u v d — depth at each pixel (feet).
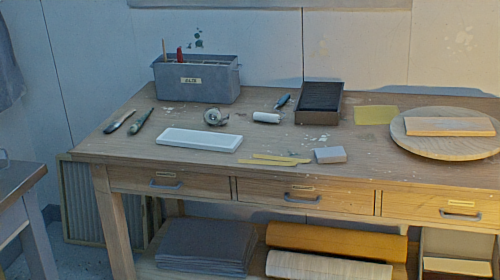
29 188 6.496
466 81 7.565
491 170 5.957
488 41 7.258
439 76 7.636
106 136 7.266
